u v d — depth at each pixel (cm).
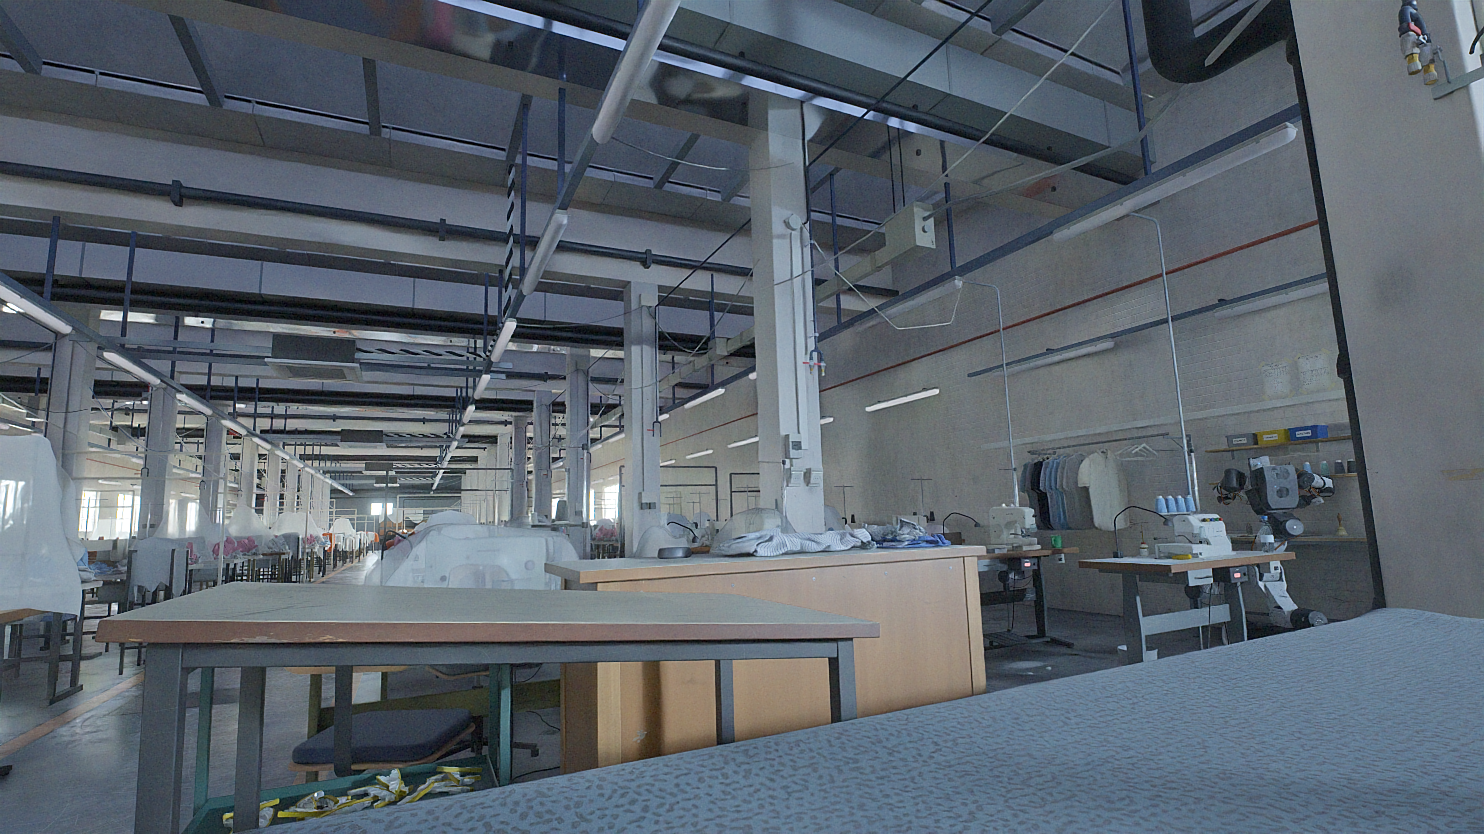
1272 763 71.9
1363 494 237.7
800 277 498.7
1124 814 61.5
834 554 175.9
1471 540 160.8
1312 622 428.0
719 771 73.3
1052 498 686.4
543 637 81.3
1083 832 58.4
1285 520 454.3
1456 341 164.4
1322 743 77.2
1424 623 142.1
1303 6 195.9
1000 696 98.0
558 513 298.1
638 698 147.2
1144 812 61.7
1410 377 172.3
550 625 81.8
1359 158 183.1
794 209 508.1
